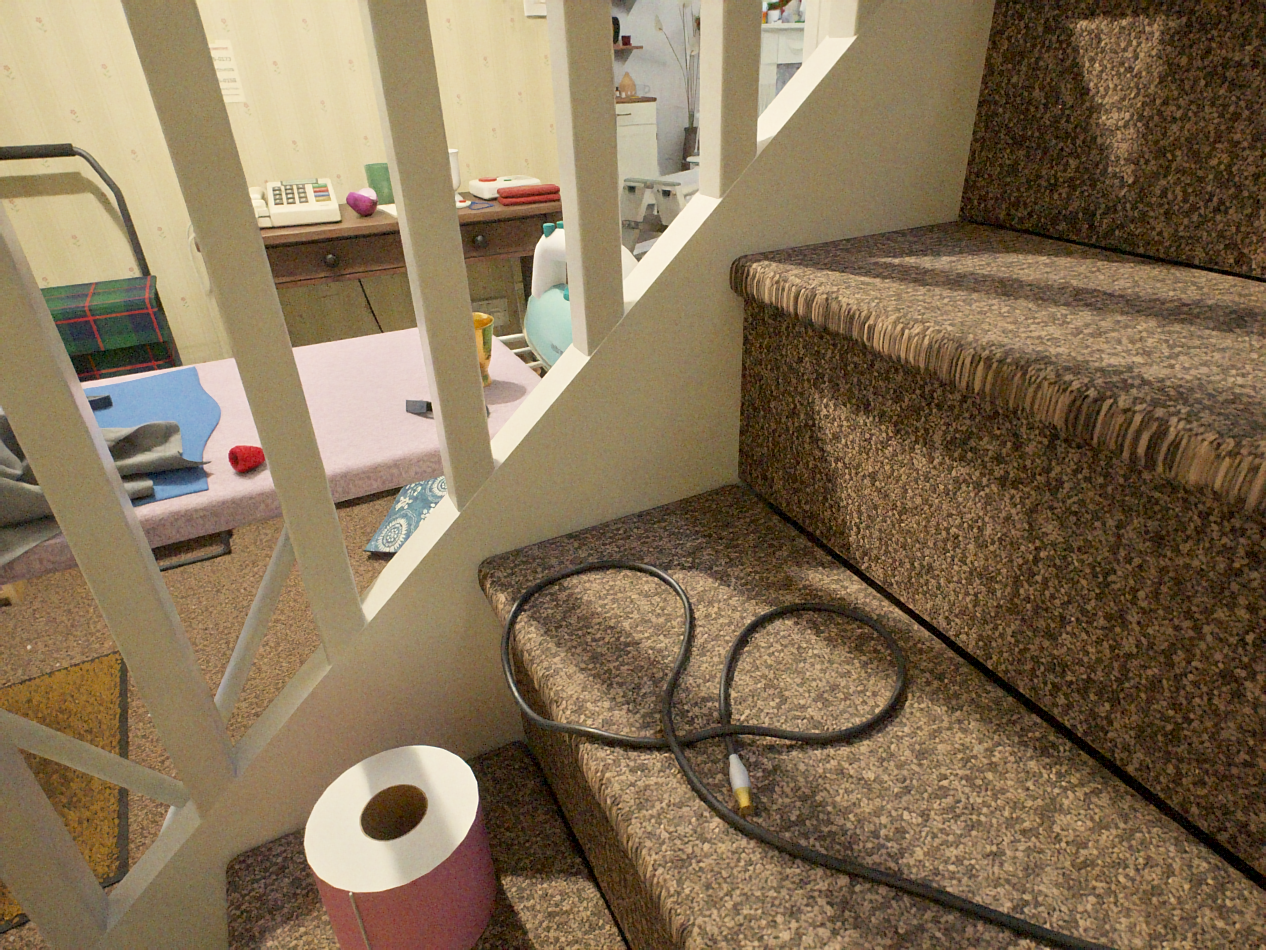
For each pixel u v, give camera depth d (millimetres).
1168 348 388
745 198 572
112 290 1754
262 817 602
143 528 542
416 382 745
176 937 612
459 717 654
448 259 489
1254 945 331
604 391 585
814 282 512
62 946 569
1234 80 480
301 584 1894
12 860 523
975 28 606
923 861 365
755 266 560
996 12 605
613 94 495
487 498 576
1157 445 328
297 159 2000
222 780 572
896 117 606
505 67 2141
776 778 407
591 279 542
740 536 607
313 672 586
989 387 397
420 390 727
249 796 588
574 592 549
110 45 1742
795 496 616
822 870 362
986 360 397
